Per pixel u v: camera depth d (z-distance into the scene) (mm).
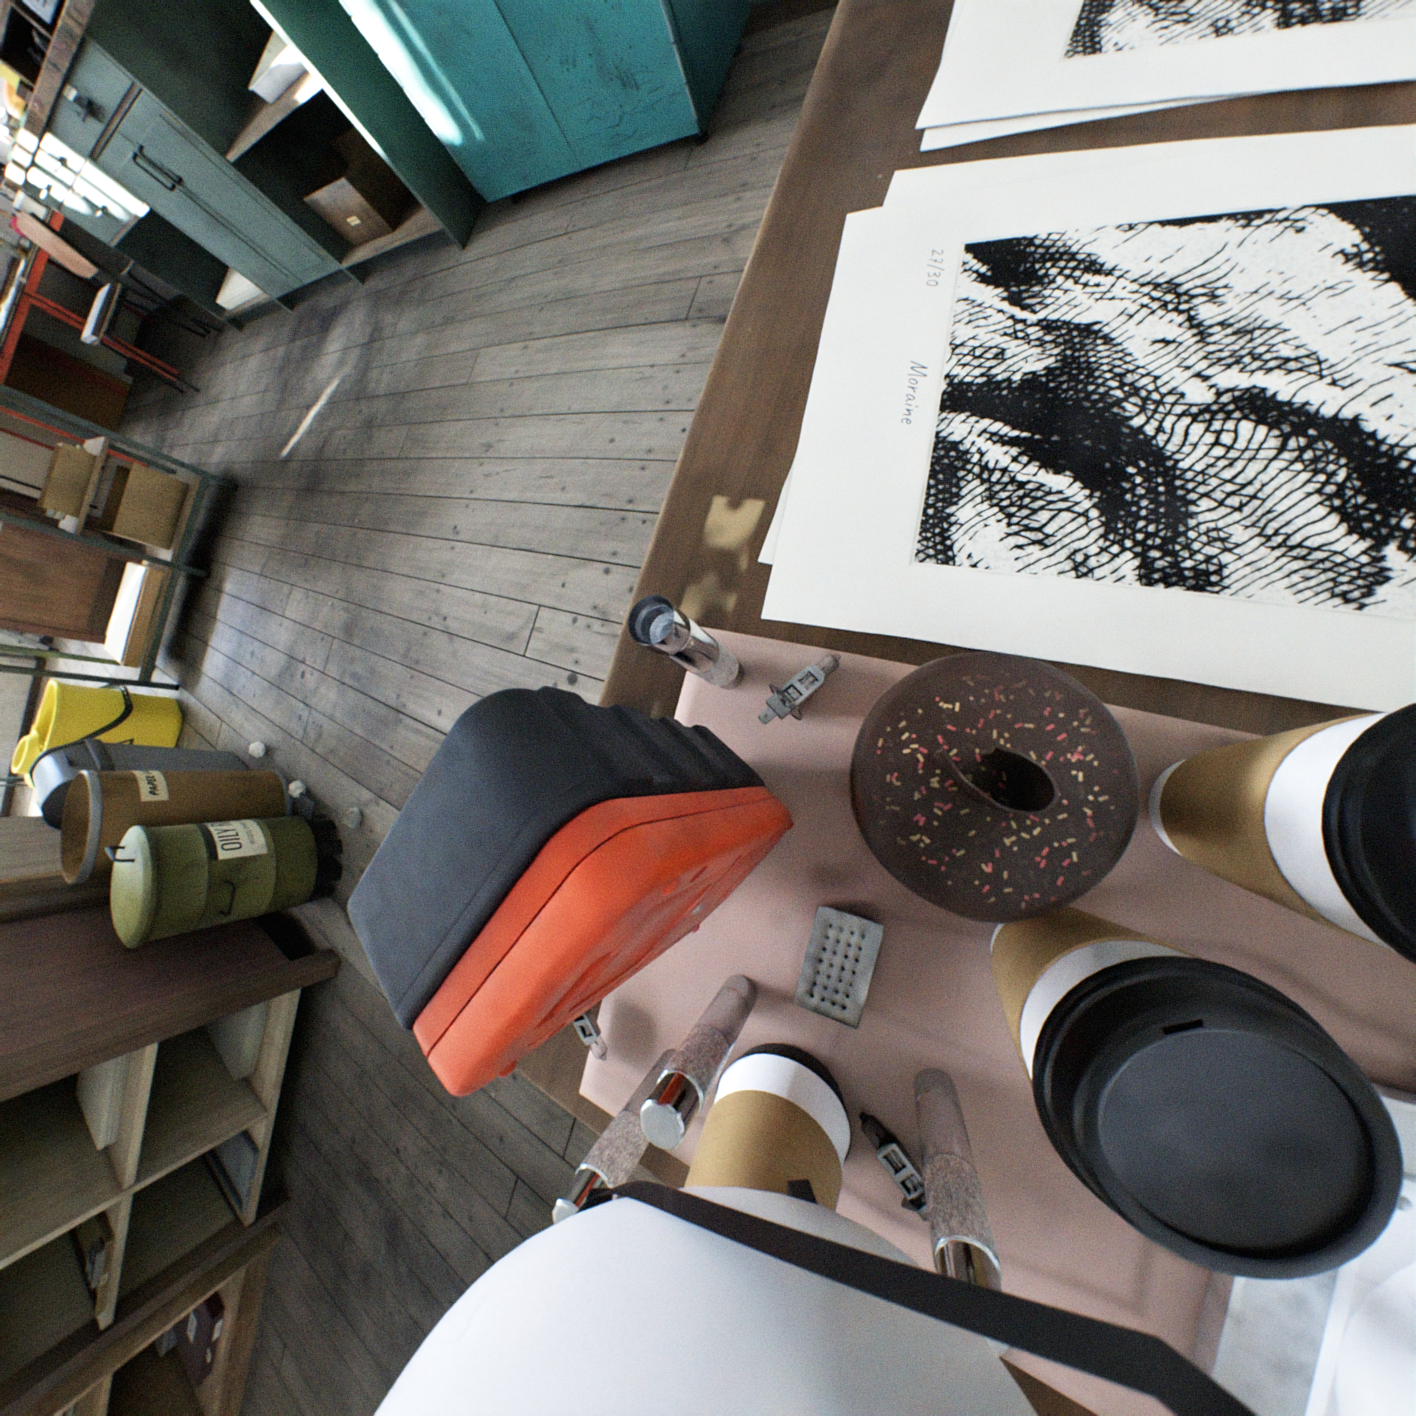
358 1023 1241
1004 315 203
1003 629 192
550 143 1143
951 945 188
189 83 1175
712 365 270
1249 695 157
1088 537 182
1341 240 152
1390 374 144
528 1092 984
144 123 1220
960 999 184
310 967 1217
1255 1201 73
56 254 2045
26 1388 798
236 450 2119
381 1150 1158
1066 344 191
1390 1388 100
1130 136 189
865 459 223
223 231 1620
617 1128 176
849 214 241
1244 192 167
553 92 1017
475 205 1465
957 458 206
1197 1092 79
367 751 1337
